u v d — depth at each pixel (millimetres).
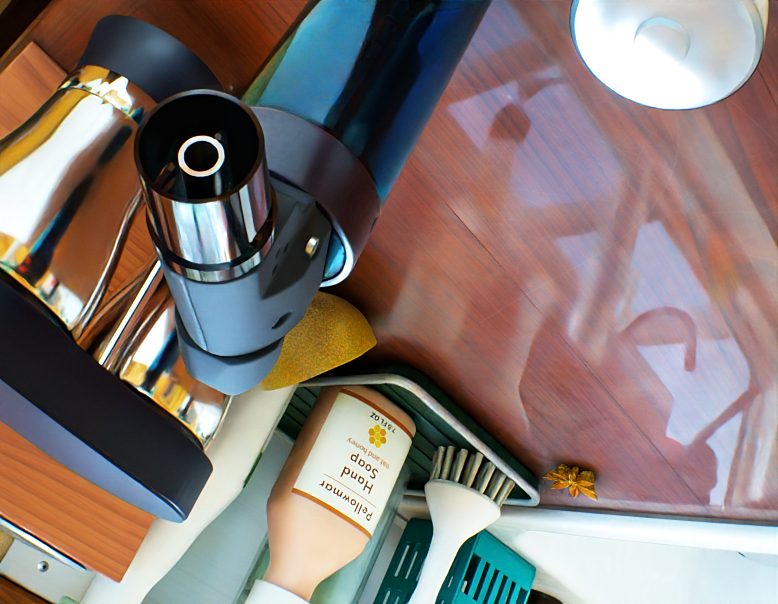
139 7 269
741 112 204
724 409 326
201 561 537
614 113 224
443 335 373
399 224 314
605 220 263
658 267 270
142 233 338
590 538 616
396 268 341
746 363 293
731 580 737
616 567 639
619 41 132
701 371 310
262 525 575
